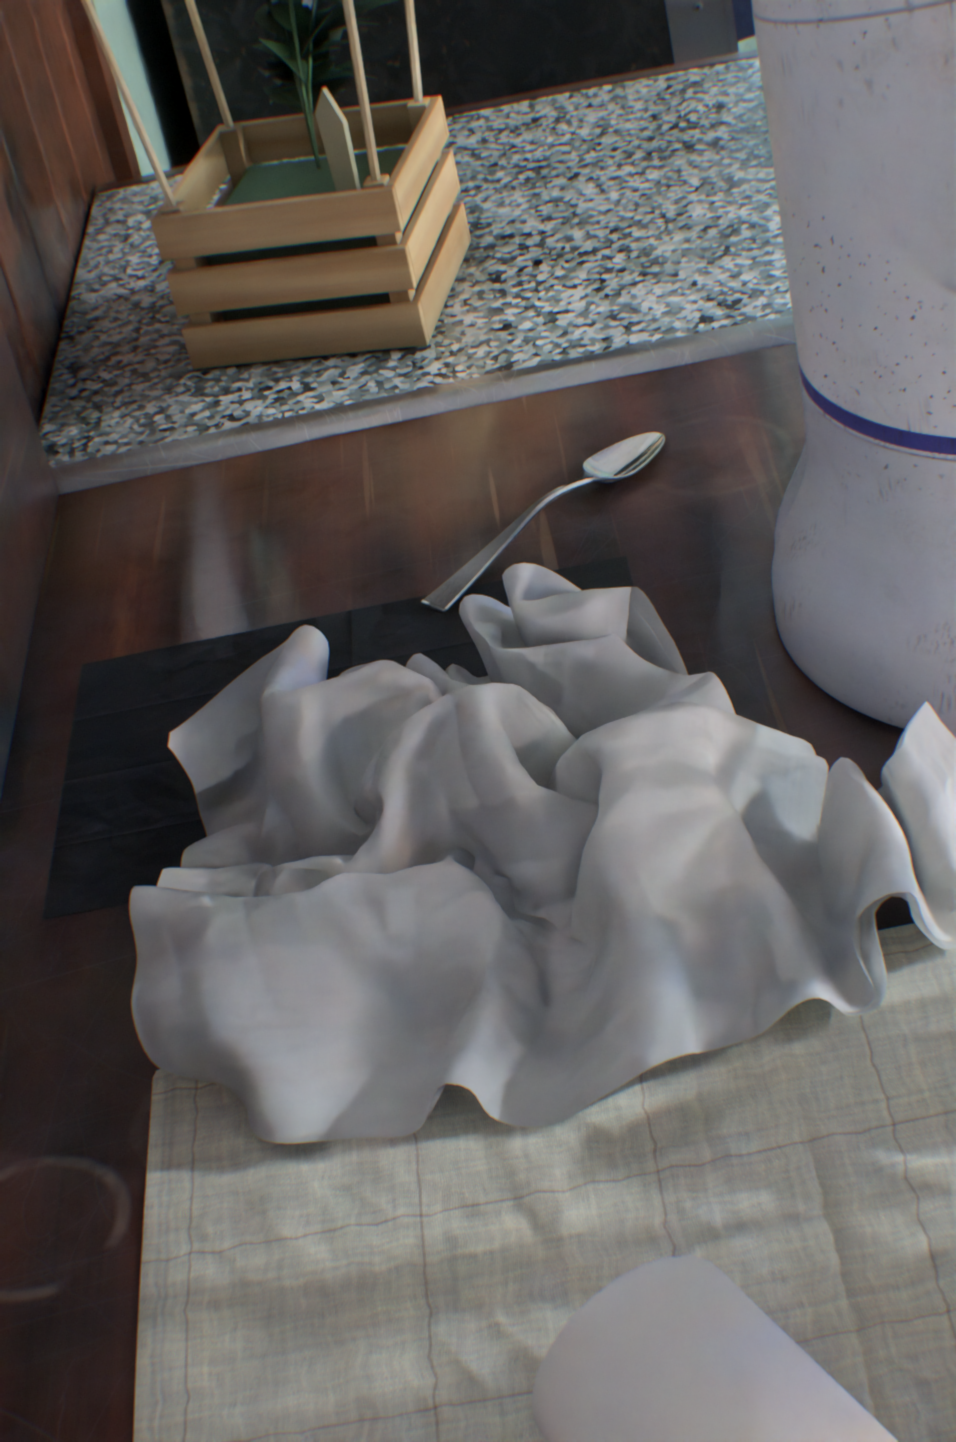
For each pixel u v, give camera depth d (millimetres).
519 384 1026
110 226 1308
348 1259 607
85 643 913
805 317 721
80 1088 687
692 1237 590
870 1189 591
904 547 729
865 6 614
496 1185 620
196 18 1107
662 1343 487
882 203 653
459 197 1233
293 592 914
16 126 1173
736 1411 468
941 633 727
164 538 975
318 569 925
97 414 1086
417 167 1067
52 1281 620
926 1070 624
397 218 1029
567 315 1075
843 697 772
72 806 816
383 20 1675
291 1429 560
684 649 825
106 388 1110
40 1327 606
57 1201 647
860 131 643
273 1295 600
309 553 938
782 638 809
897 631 737
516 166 1257
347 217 1033
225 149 1143
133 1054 696
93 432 1069
